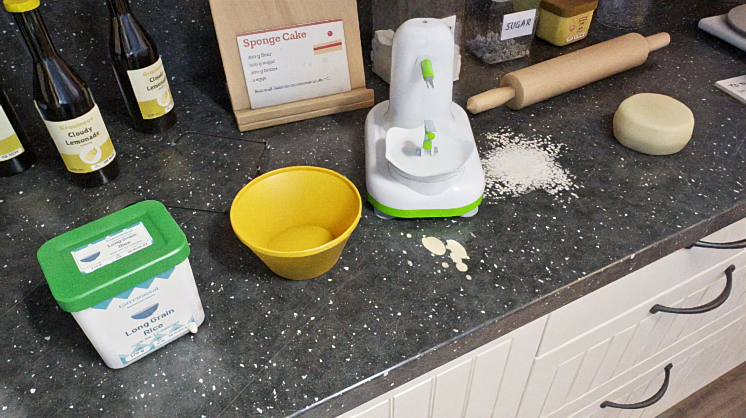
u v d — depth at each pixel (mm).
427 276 567
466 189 607
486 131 762
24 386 478
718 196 655
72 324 526
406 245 600
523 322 556
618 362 864
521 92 769
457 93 839
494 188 671
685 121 695
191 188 676
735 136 747
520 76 769
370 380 481
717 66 895
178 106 820
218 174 697
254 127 768
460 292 550
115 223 472
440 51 604
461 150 622
